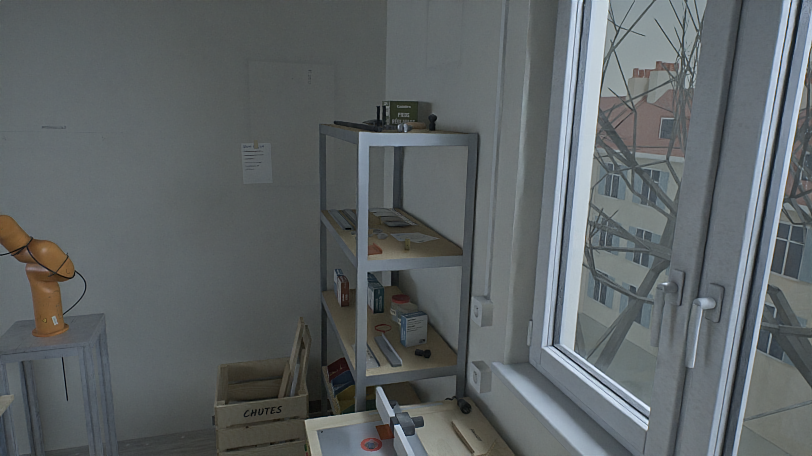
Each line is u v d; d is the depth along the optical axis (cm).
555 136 141.9
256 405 252.0
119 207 258.7
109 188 255.7
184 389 287.0
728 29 90.5
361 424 167.0
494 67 161.1
